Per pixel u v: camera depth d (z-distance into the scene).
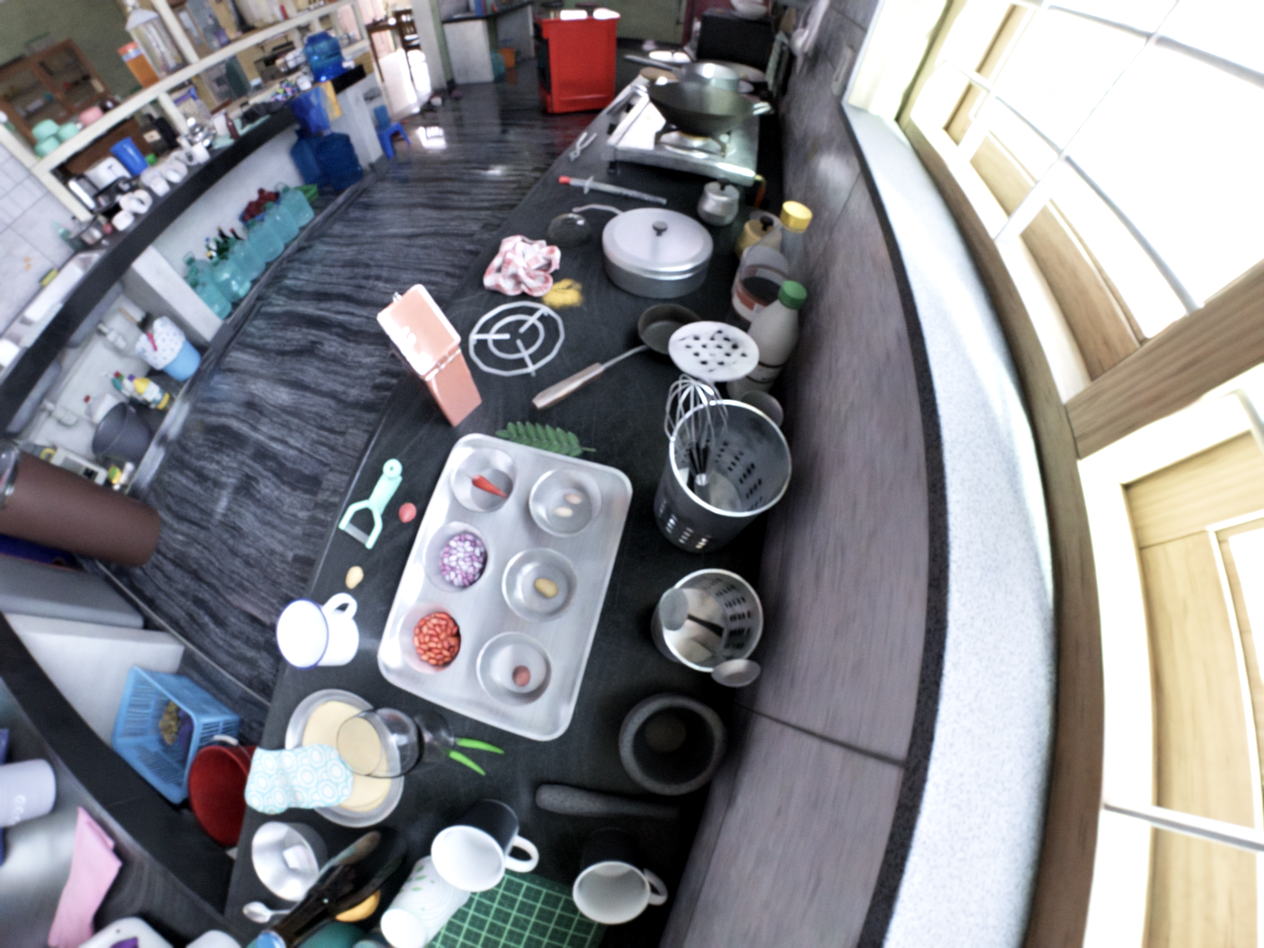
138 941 0.191
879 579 0.248
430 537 0.487
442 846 0.310
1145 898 0.071
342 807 0.369
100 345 1.224
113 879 0.245
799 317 0.602
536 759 0.429
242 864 0.309
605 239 0.677
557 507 0.542
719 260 0.770
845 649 0.262
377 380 1.594
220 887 0.307
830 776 0.213
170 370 1.427
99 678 0.688
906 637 0.199
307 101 1.503
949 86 0.351
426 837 0.372
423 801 0.392
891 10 0.317
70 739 0.345
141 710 0.796
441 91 3.174
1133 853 0.082
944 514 0.191
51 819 0.252
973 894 0.106
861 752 0.197
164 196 1.060
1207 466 0.114
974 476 0.198
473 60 2.999
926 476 0.217
